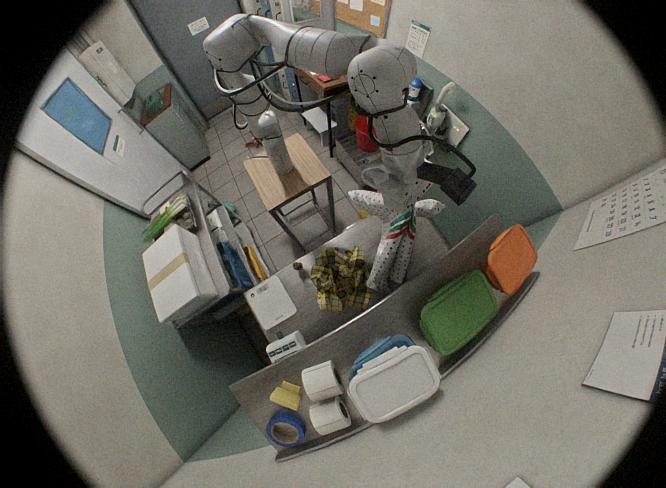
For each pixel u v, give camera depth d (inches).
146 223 35.98
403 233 18.70
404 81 6.83
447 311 14.02
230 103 81.57
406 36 28.57
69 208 13.07
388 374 10.70
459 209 53.21
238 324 58.84
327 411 12.49
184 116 54.14
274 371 15.38
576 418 3.06
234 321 57.57
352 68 6.43
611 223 9.13
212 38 6.44
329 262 32.26
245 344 55.40
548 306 11.46
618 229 7.73
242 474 10.66
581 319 7.25
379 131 9.77
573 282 10.49
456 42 21.49
